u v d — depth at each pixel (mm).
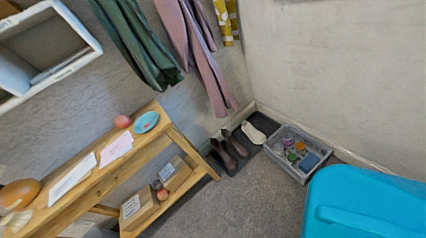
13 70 485
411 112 573
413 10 420
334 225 474
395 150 718
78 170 694
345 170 546
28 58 581
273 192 1064
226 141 1382
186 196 1270
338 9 548
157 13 746
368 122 734
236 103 1122
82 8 601
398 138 672
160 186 1091
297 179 1042
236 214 1057
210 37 817
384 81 578
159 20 764
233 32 985
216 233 1026
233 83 1254
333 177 560
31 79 529
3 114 614
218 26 953
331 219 445
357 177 508
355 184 500
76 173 684
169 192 1110
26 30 548
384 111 646
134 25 595
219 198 1166
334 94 781
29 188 671
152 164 1169
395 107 604
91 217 1080
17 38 545
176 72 829
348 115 796
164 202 1073
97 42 586
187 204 1224
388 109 629
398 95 571
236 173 1231
